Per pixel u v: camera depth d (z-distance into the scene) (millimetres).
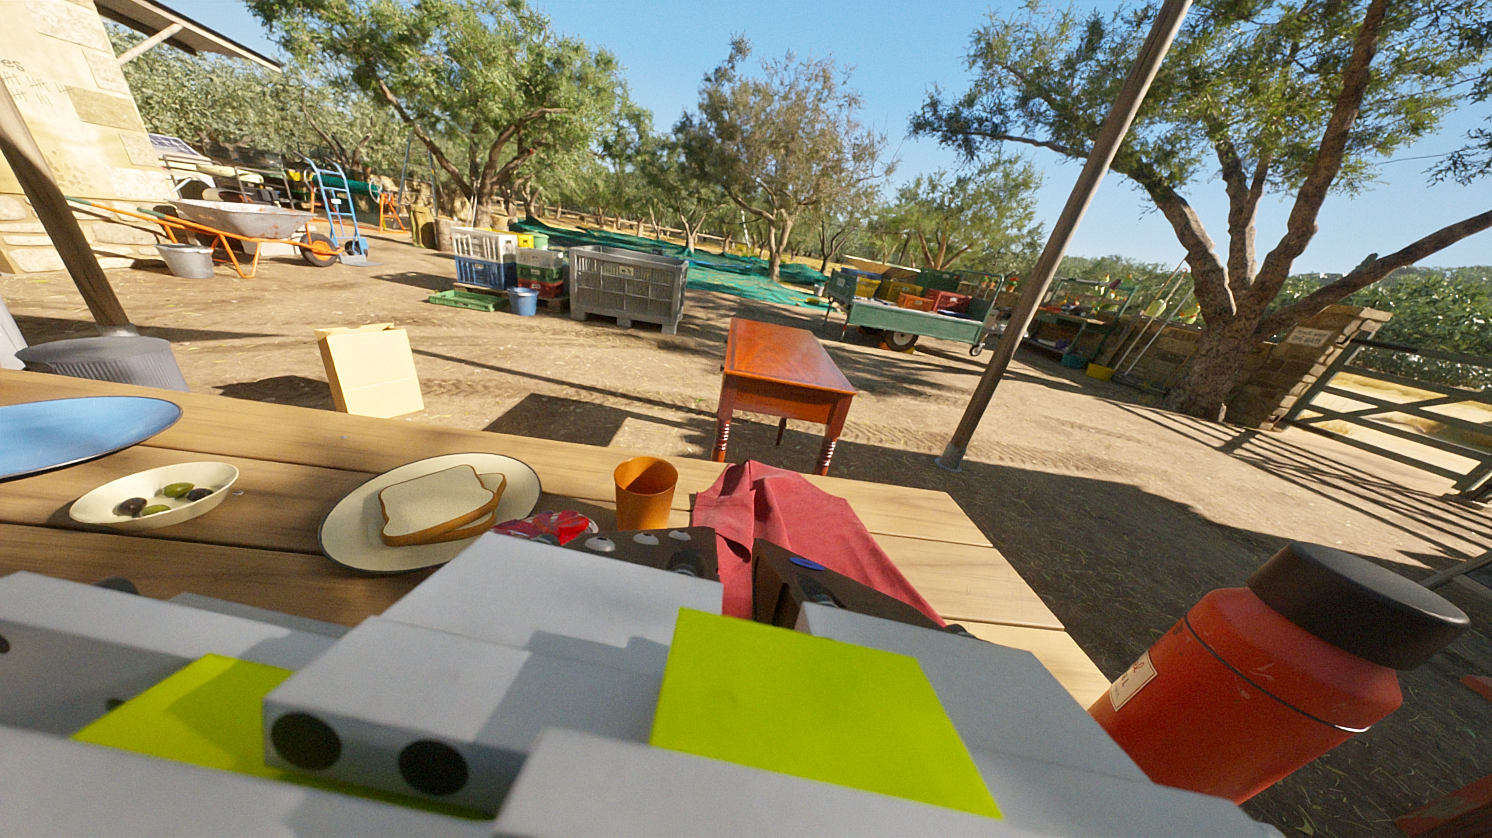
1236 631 252
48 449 455
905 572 510
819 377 1305
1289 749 239
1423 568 2264
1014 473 2514
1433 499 3463
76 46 2843
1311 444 4580
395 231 8272
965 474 2382
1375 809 1020
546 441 650
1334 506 2912
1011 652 64
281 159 8829
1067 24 6598
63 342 1419
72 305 2452
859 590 87
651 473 492
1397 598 208
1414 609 203
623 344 3636
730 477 639
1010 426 3353
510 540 62
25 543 355
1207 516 2411
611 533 88
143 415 528
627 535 89
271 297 3204
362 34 6341
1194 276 4948
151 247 3377
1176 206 5027
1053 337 7848
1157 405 5127
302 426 578
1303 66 3563
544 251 4344
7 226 2676
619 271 3977
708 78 10989
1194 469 3141
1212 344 4793
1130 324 6355
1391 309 21923
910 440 2715
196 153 7159
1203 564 1923
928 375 4534
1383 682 217
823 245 20530
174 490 417
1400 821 987
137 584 339
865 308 5139
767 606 89
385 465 531
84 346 1423
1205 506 2538
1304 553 238
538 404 2285
